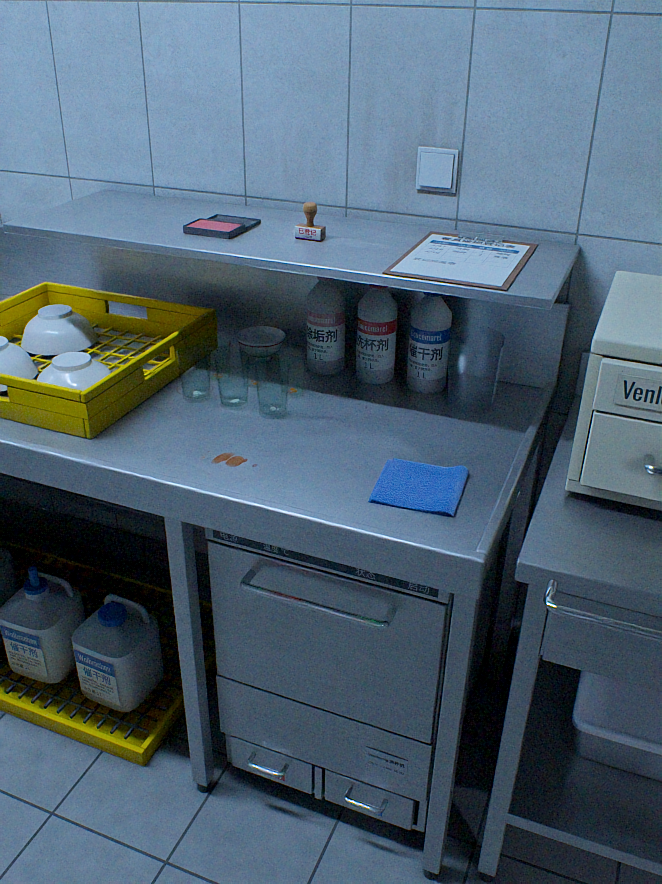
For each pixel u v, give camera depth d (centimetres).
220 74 177.2
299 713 169.0
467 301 177.3
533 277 145.6
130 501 145.8
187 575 156.0
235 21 170.6
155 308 197.8
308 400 173.3
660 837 153.1
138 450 154.0
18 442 151.6
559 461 152.6
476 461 152.2
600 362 128.2
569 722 177.4
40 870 170.9
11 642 204.9
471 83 158.5
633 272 163.1
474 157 164.8
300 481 145.3
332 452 154.4
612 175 156.4
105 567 260.5
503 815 158.1
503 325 176.6
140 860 173.4
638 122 150.5
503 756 150.9
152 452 153.4
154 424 163.1
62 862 172.6
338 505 138.8
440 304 169.1
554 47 150.1
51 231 169.3
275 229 171.2
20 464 152.8
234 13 169.9
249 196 187.9
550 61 151.4
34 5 186.5
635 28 143.7
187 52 177.7
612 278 165.2
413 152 169.0
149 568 259.0
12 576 217.5
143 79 184.6
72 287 204.8
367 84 166.2
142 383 169.7
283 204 185.6
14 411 161.8
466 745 201.4
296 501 139.7
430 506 137.7
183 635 164.1
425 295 170.4
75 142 199.2
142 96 186.7
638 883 170.1
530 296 136.9
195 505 140.0
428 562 126.3
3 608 205.0
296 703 167.9
